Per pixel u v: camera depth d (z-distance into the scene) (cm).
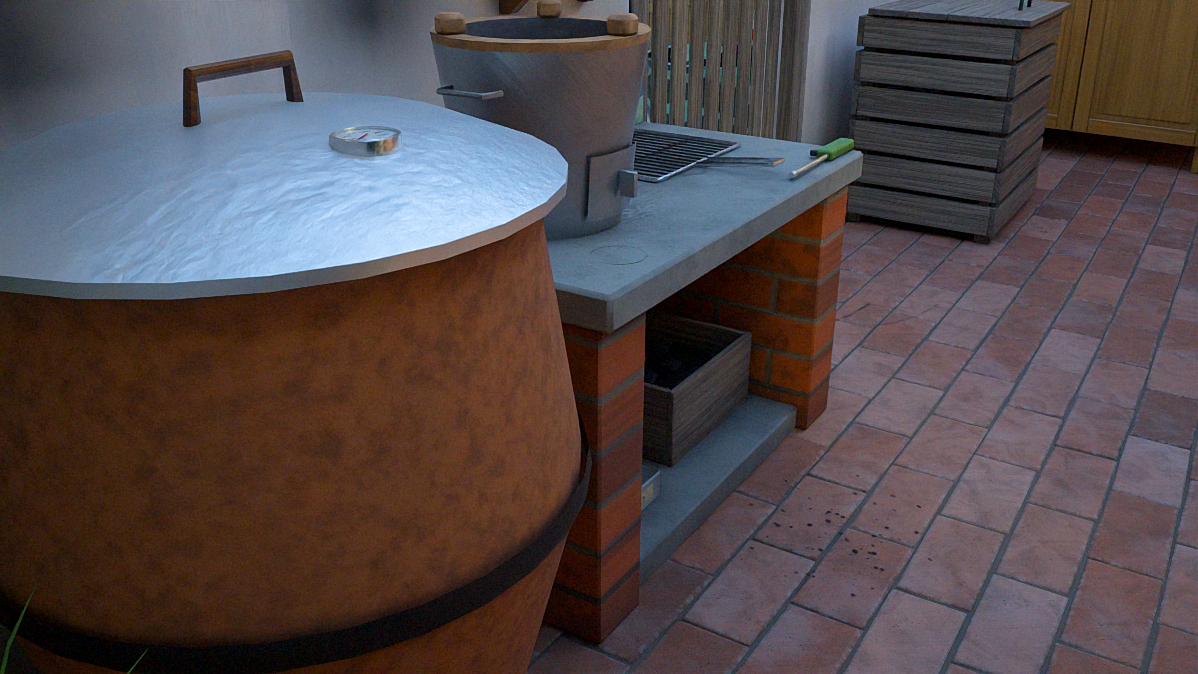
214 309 74.1
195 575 79.7
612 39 130.4
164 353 75.4
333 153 86.0
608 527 138.1
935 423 203.6
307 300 75.9
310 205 78.4
